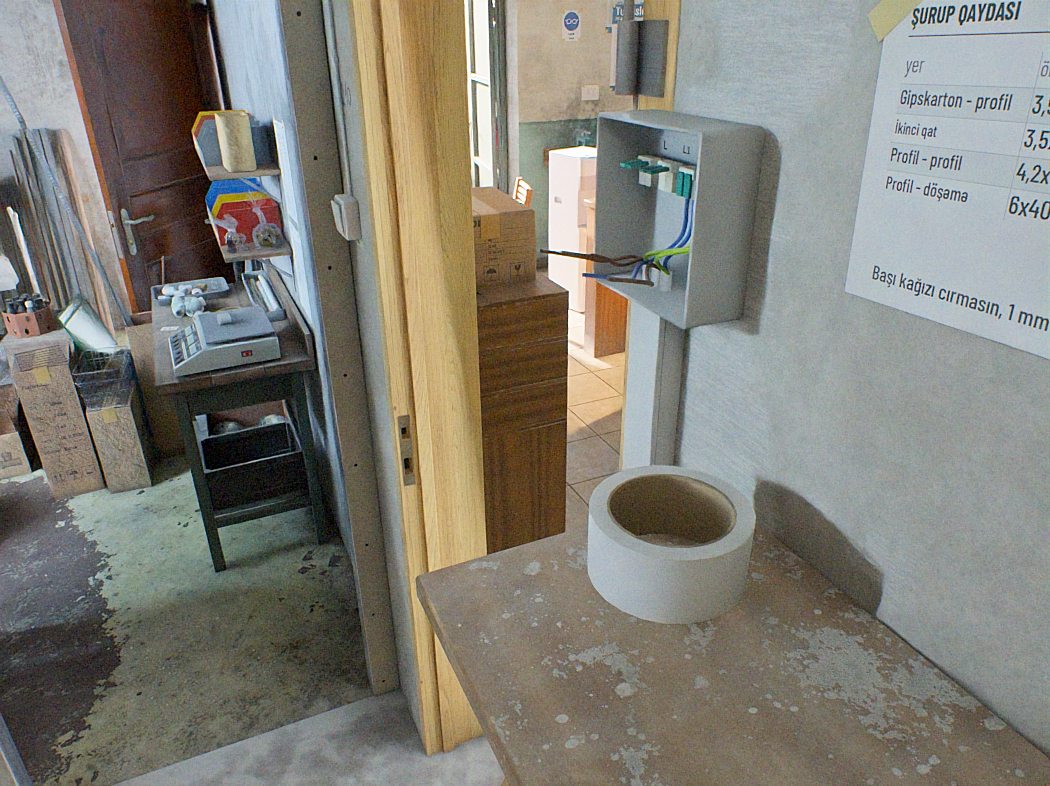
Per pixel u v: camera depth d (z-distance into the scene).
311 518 3.112
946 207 0.360
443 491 1.758
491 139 5.946
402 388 1.606
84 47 3.135
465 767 2.066
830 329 0.443
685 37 0.511
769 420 0.509
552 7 5.416
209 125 2.631
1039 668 0.364
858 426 0.438
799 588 0.476
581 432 3.734
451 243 1.520
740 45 0.466
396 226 1.459
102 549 2.942
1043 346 0.331
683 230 0.527
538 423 1.995
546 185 5.952
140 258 3.558
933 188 0.364
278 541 2.976
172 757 2.104
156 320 2.924
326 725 2.194
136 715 2.234
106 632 2.540
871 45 0.382
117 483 3.277
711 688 0.406
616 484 0.498
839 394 0.447
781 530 0.520
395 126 1.371
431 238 1.499
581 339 4.819
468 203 1.501
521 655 0.428
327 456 2.883
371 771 2.058
